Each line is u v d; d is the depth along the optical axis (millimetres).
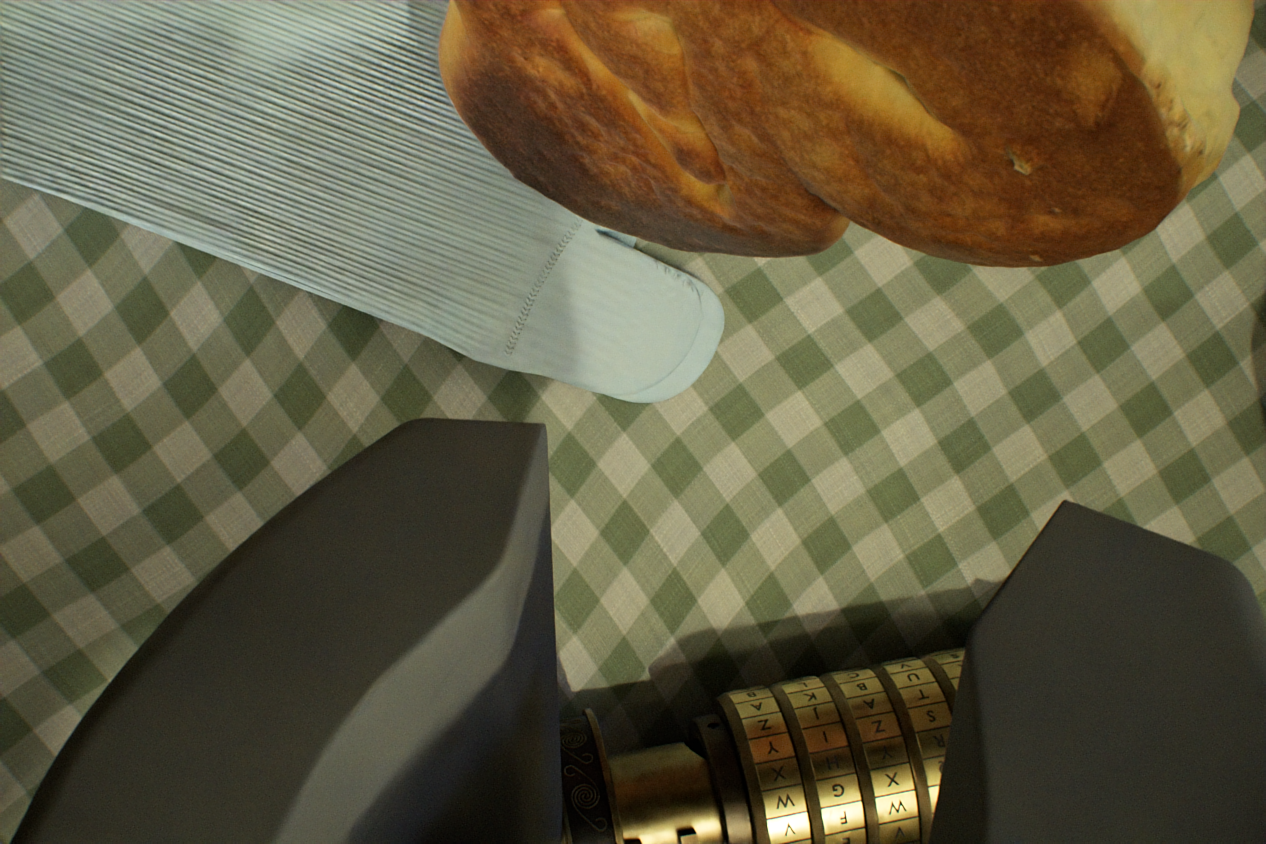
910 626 386
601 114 305
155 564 366
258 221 351
